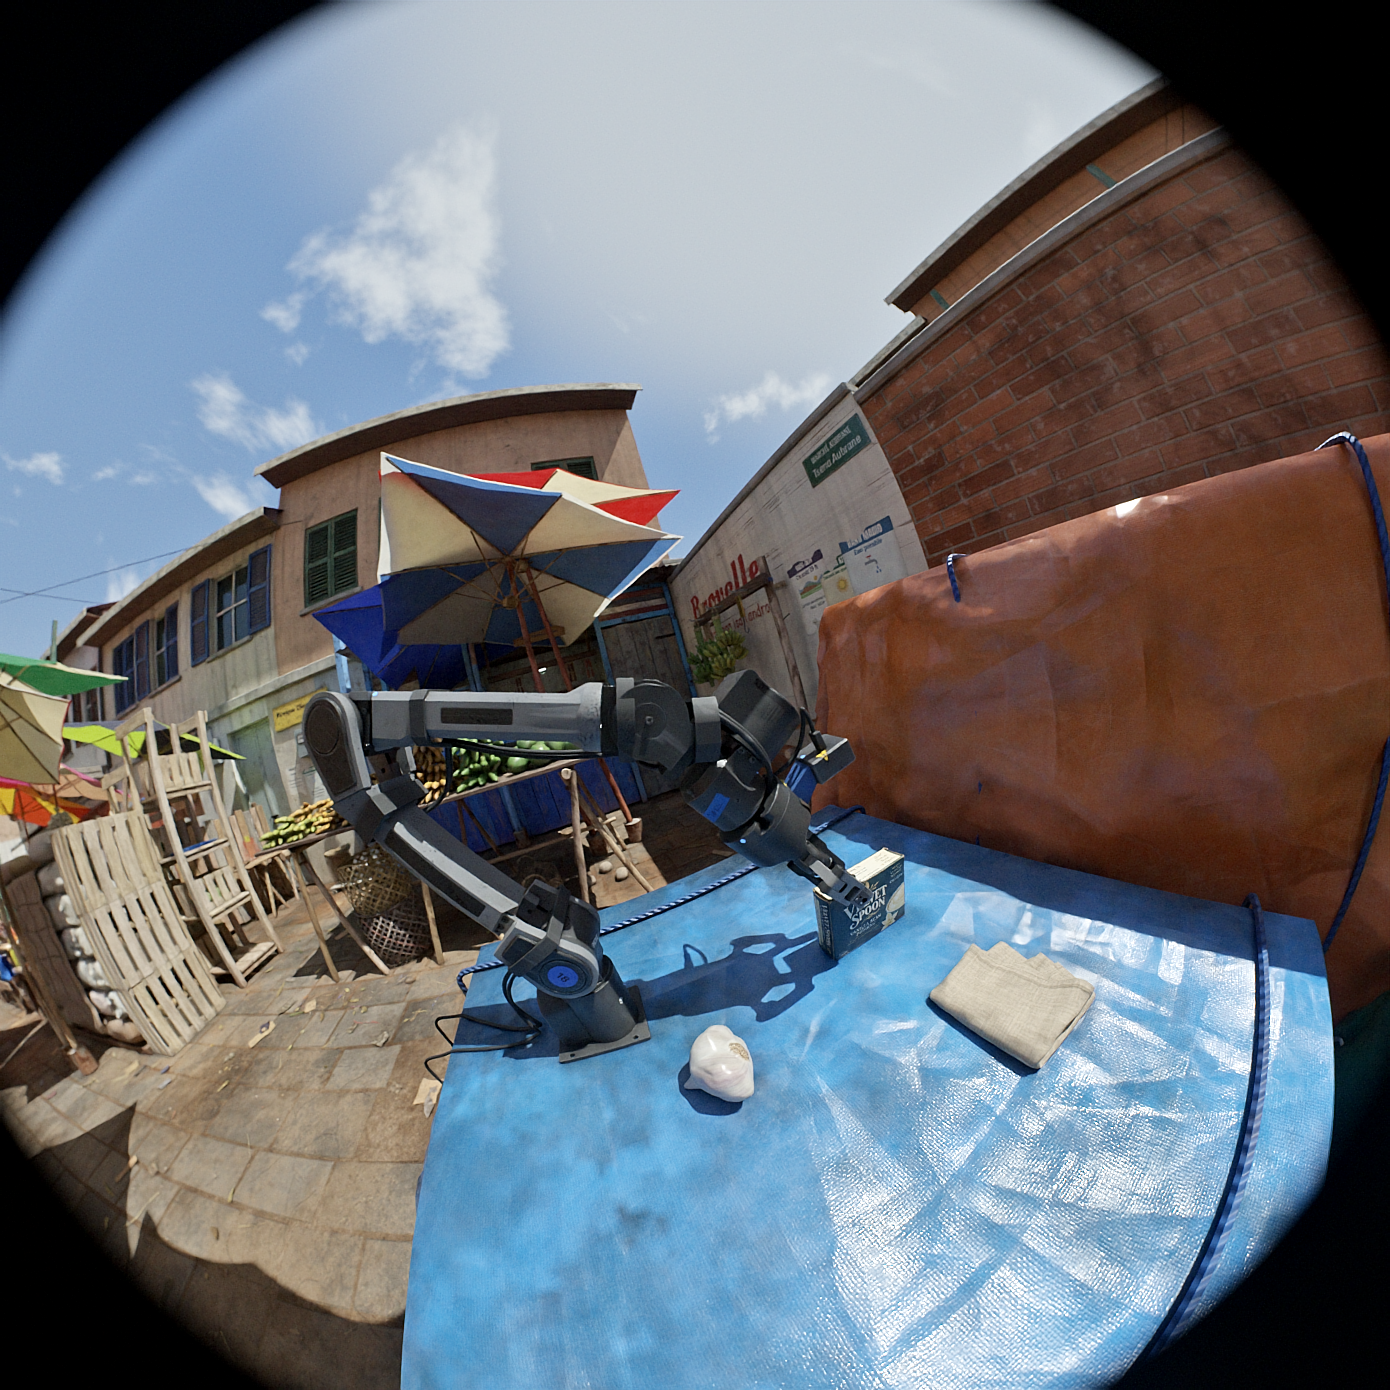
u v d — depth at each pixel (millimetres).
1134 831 176
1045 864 253
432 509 1387
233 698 2037
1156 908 105
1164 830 143
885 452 1042
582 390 3337
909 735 516
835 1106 134
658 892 522
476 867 239
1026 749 334
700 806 259
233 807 1973
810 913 373
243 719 2113
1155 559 127
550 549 2303
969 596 375
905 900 327
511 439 3392
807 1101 146
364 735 200
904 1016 187
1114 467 344
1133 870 175
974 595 367
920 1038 160
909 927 284
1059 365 322
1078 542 211
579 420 3714
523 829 3049
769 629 2272
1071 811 256
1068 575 230
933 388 721
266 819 2201
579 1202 82
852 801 692
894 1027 181
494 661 4467
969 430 698
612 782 2585
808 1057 185
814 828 592
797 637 2027
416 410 2496
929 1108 103
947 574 409
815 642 1890
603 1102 172
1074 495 492
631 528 2088
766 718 257
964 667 399
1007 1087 85
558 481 1731
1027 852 316
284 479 2072
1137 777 177
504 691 4476
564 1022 233
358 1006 871
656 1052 223
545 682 4691
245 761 2174
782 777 2628
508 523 1793
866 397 969
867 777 642
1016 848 340
